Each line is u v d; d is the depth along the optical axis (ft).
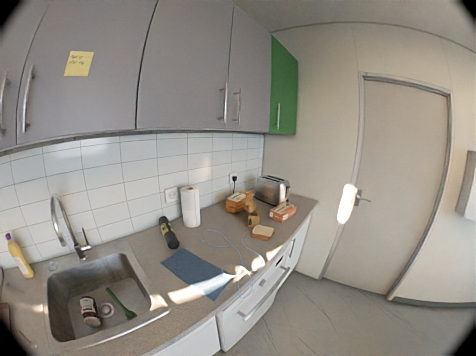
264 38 2.561
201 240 2.548
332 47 3.169
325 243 4.353
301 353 2.047
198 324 1.142
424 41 1.214
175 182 3.017
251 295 2.000
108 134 1.879
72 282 1.137
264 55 2.675
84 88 0.836
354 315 2.776
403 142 2.706
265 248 2.430
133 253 1.942
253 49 2.396
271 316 3.353
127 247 2.029
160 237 2.472
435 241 1.931
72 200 1.516
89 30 0.613
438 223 1.923
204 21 1.525
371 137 3.297
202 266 1.960
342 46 2.979
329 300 3.616
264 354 2.164
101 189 1.906
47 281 0.717
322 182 4.228
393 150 2.938
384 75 2.505
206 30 1.604
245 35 2.158
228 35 1.900
